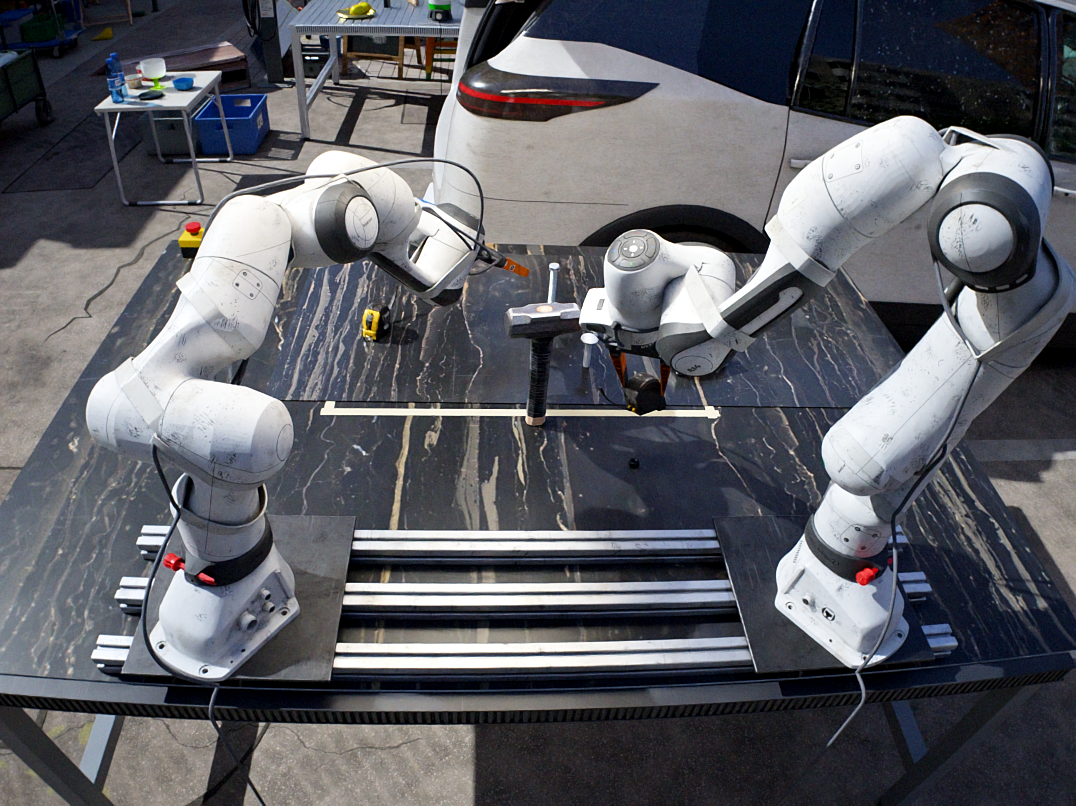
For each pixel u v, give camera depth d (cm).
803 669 100.4
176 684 96.8
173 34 668.9
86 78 556.3
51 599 104.9
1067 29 256.8
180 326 81.0
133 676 97.0
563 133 213.9
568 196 227.6
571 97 207.3
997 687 107.5
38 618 102.1
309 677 94.9
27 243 343.1
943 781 168.3
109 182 400.3
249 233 85.3
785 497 132.6
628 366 159.6
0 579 106.5
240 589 94.1
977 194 60.5
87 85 541.5
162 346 80.3
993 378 73.7
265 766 163.8
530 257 193.6
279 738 169.5
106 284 317.1
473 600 107.1
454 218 129.3
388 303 172.6
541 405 140.1
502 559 116.3
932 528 128.4
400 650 99.8
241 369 91.3
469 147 219.4
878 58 355.3
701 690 102.4
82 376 145.8
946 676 105.1
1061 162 229.4
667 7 210.4
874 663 100.6
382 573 114.4
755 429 146.7
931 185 68.8
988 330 70.8
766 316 84.9
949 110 243.0
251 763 164.0
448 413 144.5
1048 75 219.2
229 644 95.0
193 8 762.4
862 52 300.3
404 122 491.1
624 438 142.2
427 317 169.1
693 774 169.4
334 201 91.5
